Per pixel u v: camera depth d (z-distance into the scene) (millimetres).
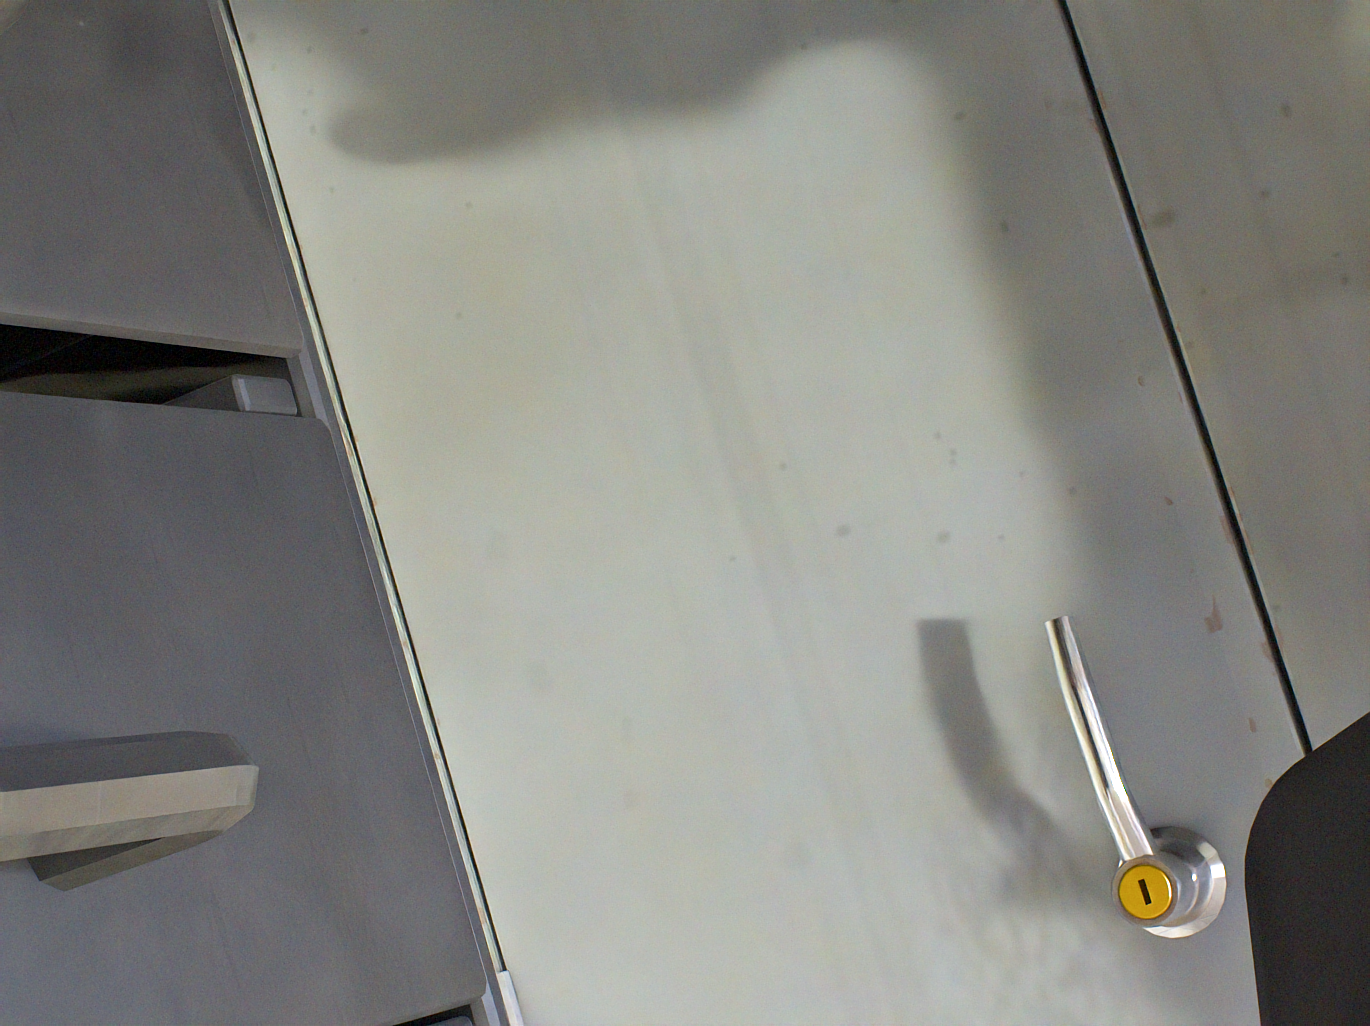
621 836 1208
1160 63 1119
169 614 303
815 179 1176
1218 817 1107
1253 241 1104
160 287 322
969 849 1147
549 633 1222
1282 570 1098
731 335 1190
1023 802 1138
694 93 1198
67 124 316
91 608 291
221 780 252
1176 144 1116
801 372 1178
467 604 1238
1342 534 1089
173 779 246
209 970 289
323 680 326
